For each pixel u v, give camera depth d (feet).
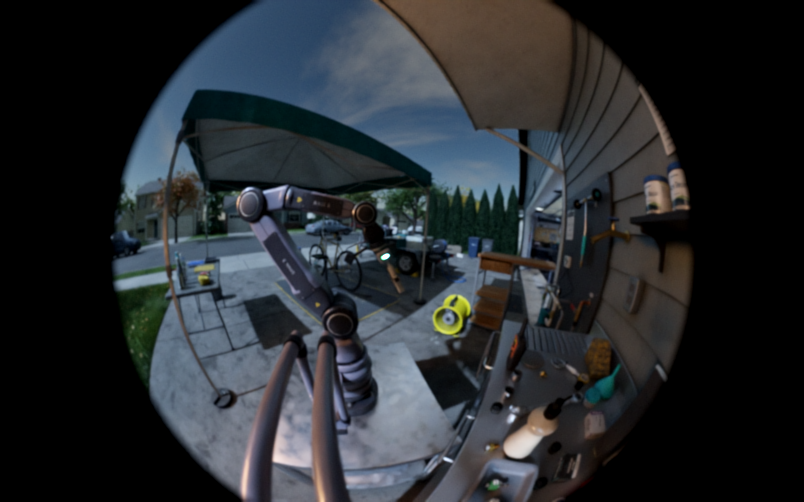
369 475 1.258
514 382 1.220
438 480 1.119
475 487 0.296
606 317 1.299
